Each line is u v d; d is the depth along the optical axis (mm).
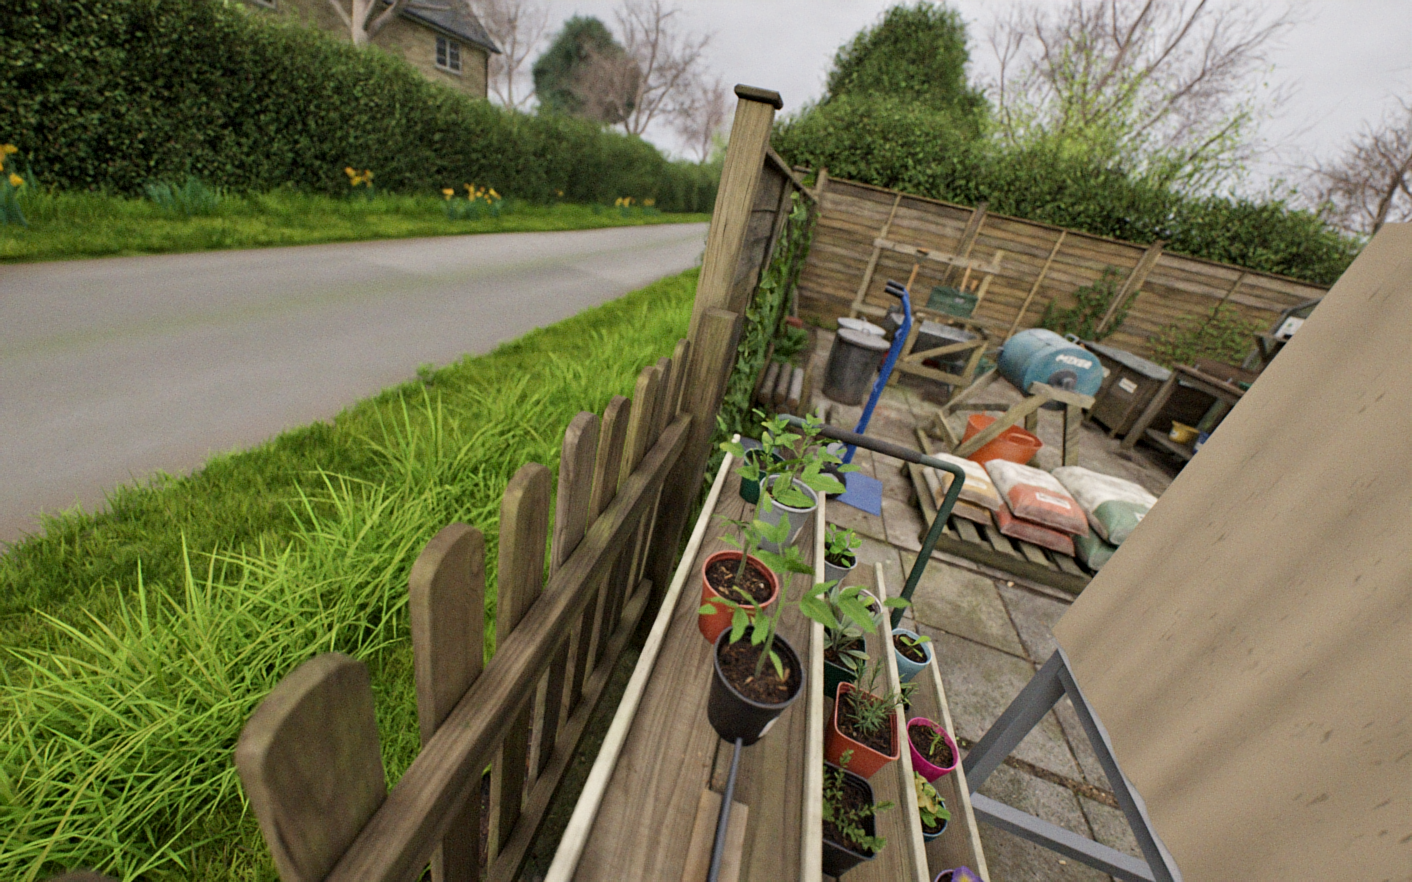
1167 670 705
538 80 27443
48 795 942
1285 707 551
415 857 403
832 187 5979
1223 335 5483
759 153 1019
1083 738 1623
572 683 979
